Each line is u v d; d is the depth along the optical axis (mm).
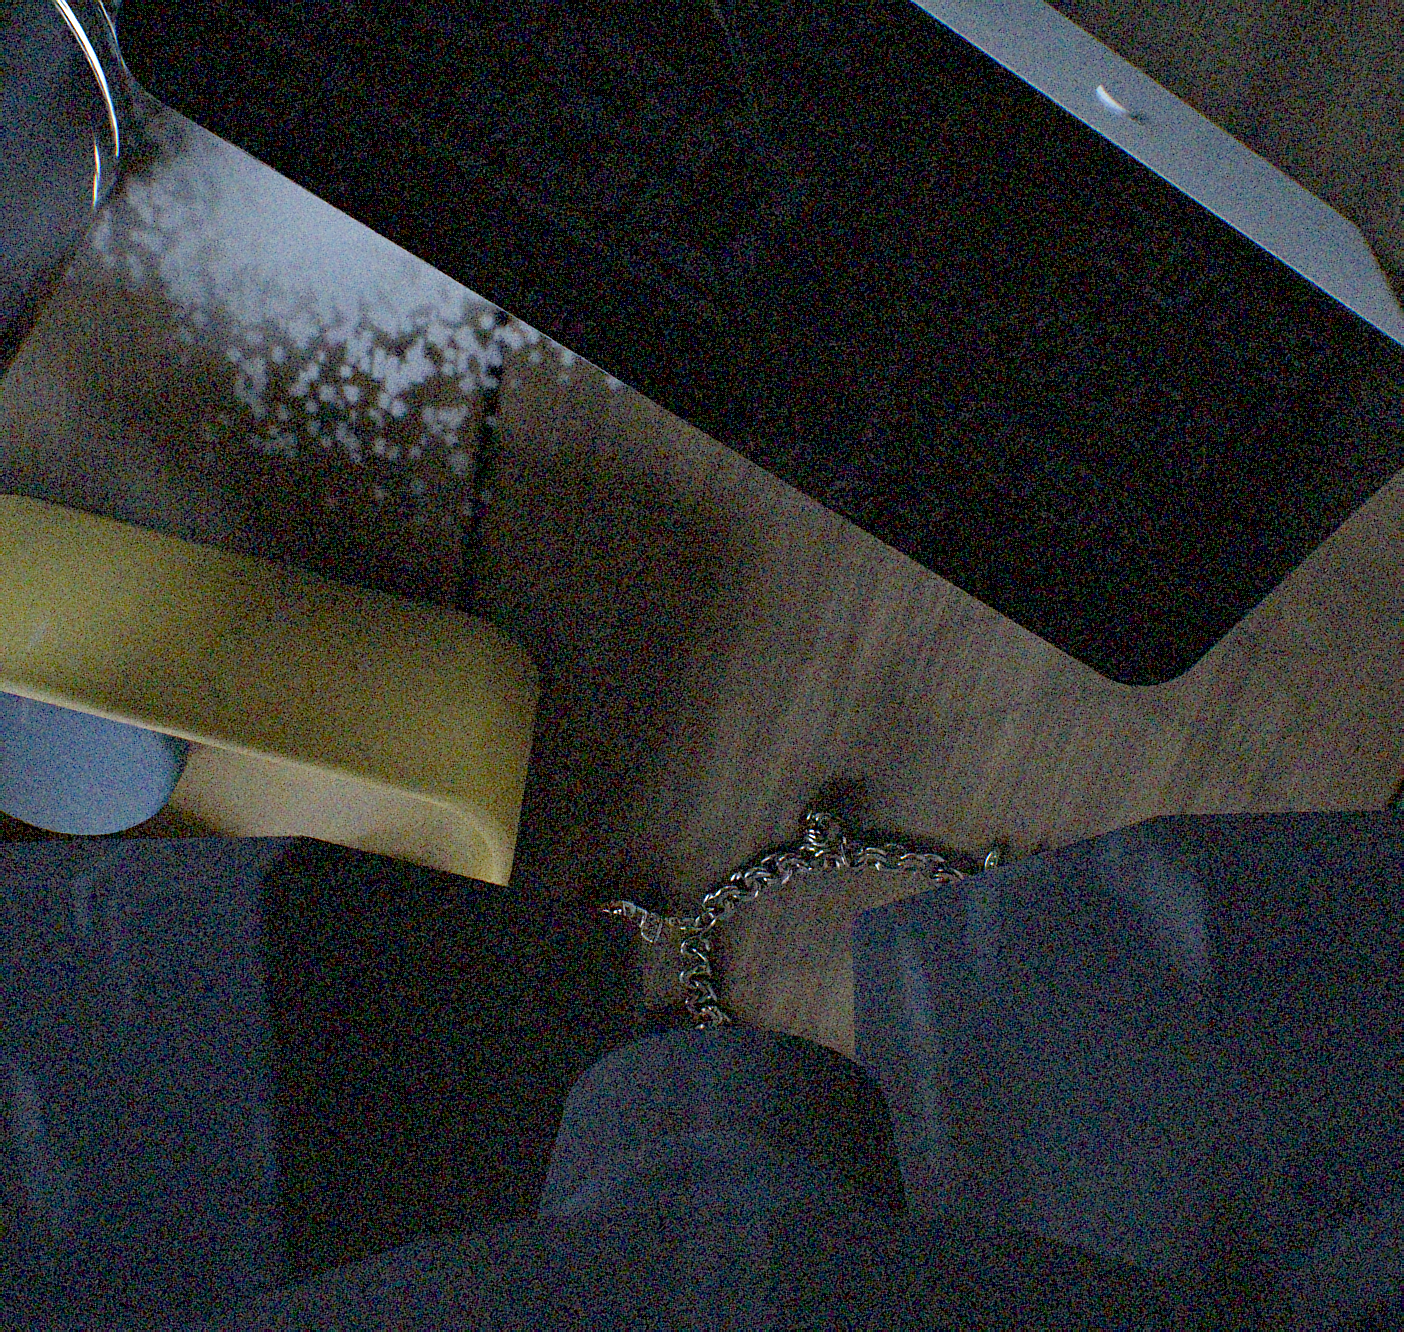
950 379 216
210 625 274
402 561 295
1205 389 214
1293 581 281
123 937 67
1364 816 70
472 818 258
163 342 276
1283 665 290
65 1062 67
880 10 192
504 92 201
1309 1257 56
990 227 205
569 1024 113
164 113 254
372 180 209
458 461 283
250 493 290
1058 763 306
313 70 202
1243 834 68
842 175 203
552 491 284
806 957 338
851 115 199
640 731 311
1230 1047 63
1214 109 240
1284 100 238
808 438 223
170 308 272
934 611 290
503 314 276
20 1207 68
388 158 207
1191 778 305
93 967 67
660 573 291
